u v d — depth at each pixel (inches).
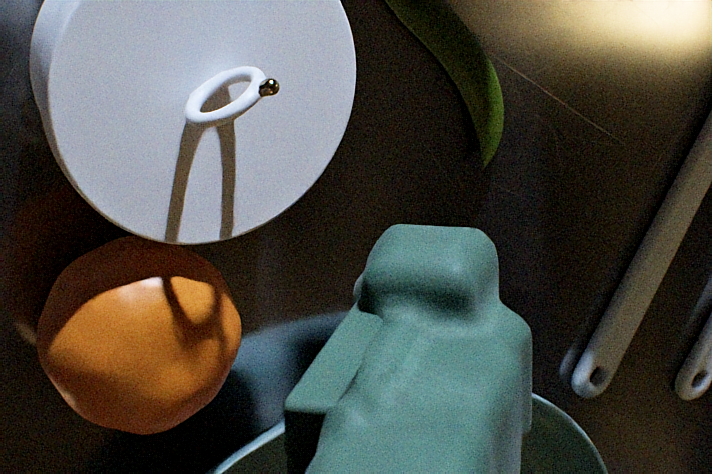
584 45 17.49
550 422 18.63
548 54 17.22
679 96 18.79
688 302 20.60
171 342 13.41
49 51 11.95
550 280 18.79
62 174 14.23
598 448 20.76
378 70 15.90
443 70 16.41
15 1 13.25
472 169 17.26
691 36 18.48
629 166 18.78
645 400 20.94
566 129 17.87
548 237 18.45
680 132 19.08
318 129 13.62
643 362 20.56
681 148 19.22
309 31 13.13
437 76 16.40
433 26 15.73
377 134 16.24
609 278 19.43
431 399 4.97
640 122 18.57
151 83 12.44
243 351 16.39
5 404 14.89
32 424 15.18
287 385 16.96
